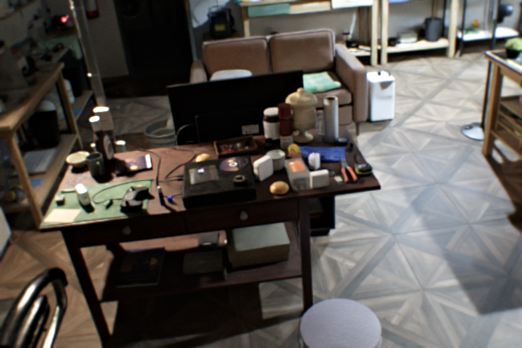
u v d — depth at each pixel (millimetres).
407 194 3289
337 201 3296
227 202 2050
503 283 2493
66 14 5491
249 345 2312
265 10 5137
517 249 2706
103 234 2115
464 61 5503
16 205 3283
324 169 2212
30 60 3823
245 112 2665
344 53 4148
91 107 5299
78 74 5074
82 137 4618
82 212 2079
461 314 2346
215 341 2352
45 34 5083
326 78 4082
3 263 3028
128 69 5946
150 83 5807
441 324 2307
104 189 2229
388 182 3441
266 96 2680
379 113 4254
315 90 3842
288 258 2459
